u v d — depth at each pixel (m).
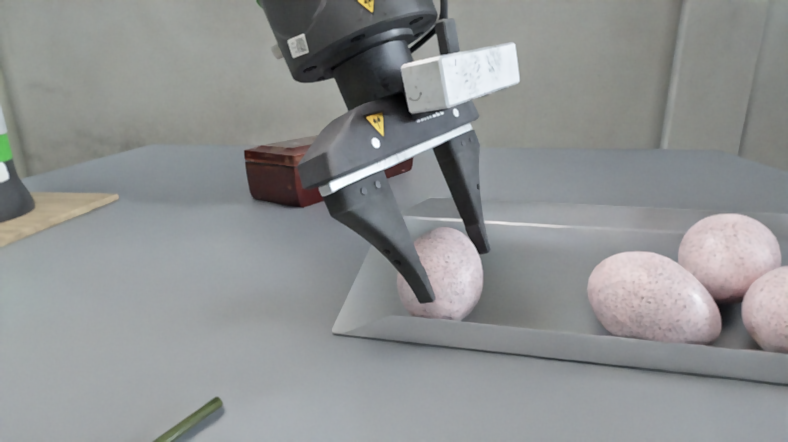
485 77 0.271
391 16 0.266
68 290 0.411
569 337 0.298
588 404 0.269
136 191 0.738
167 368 0.303
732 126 1.508
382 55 0.290
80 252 0.495
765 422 0.254
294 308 0.378
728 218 0.334
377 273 0.399
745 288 0.310
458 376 0.294
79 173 0.867
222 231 0.556
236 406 0.269
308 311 0.373
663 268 0.289
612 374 0.295
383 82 0.291
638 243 0.416
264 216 0.610
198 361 0.310
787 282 0.278
